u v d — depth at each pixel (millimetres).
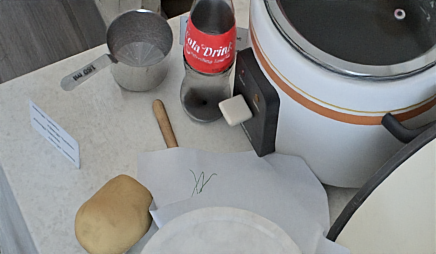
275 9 1269
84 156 1370
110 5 2400
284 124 1325
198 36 1312
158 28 1444
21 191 1335
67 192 1342
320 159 1332
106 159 1372
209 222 1220
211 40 1311
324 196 1368
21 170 1350
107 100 1416
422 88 1263
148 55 1457
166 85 1438
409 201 1214
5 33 2679
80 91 1419
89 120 1398
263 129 1328
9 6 2722
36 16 2715
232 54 1347
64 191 1342
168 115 1415
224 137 1407
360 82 1245
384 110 1266
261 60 1304
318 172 1349
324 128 1294
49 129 1356
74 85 1364
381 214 1227
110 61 1388
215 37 1309
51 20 2714
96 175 1358
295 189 1378
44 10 2727
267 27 1272
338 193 1384
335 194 1382
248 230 1220
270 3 1274
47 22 2710
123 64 1390
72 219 1324
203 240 1208
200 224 1218
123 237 1278
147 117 1410
